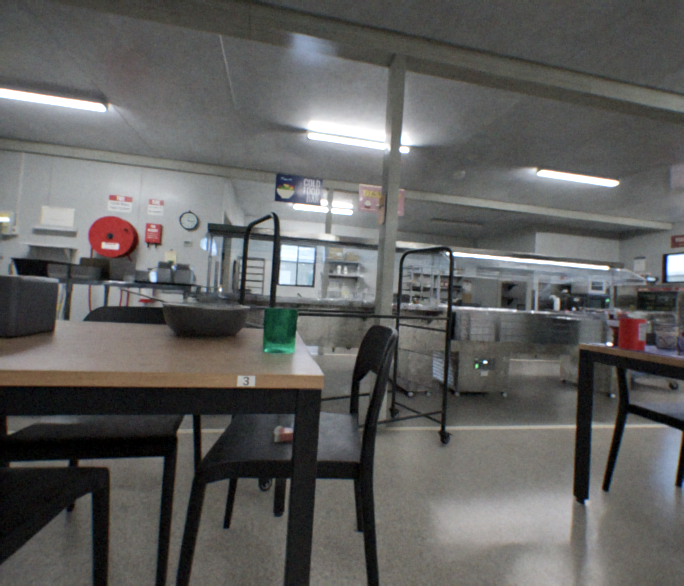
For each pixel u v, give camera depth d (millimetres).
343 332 3026
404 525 1342
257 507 1398
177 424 1103
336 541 1230
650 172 4286
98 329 1063
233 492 1260
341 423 1156
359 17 2203
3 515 610
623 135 3447
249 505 1408
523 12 2090
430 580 1083
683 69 2485
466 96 2963
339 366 4390
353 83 2882
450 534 1306
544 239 7120
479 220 7190
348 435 1057
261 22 2151
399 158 2312
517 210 5857
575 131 3427
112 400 568
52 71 2971
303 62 2660
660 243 6667
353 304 2751
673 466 2028
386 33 2305
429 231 8590
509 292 9310
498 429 2466
